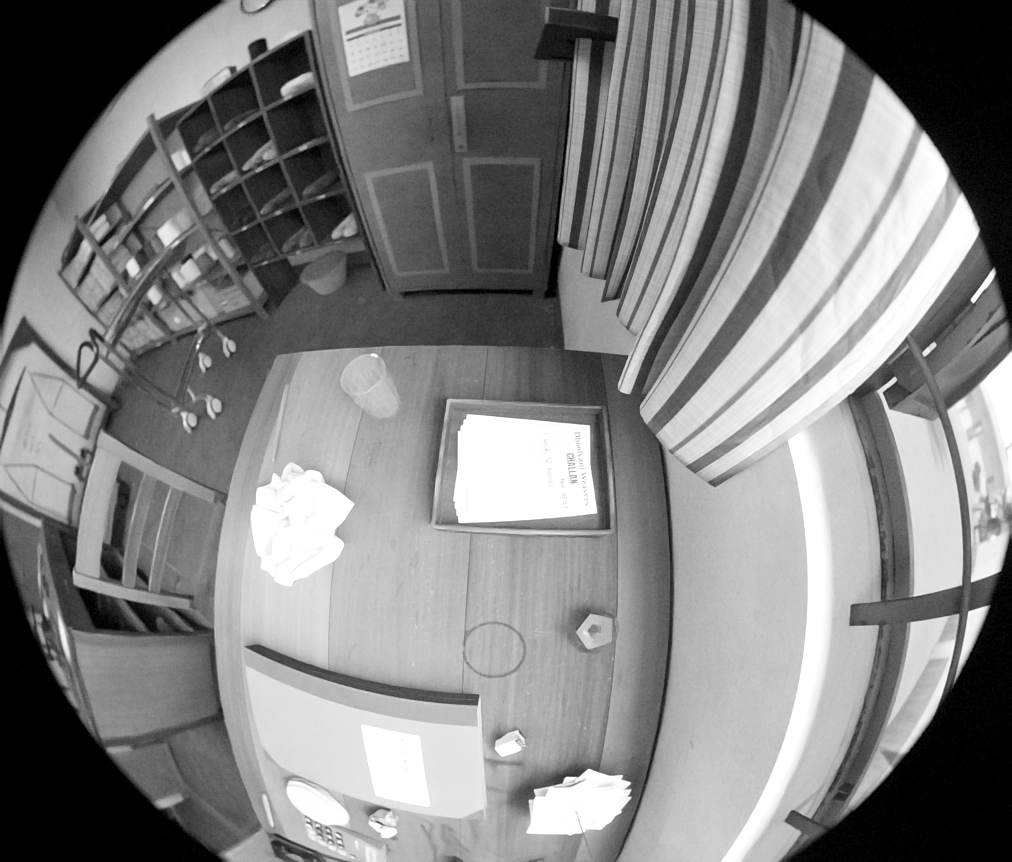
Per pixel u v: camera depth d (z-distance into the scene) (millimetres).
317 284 1492
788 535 144
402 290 1466
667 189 163
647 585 287
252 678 187
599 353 422
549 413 352
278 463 347
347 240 1231
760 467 188
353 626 264
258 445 358
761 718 91
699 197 105
